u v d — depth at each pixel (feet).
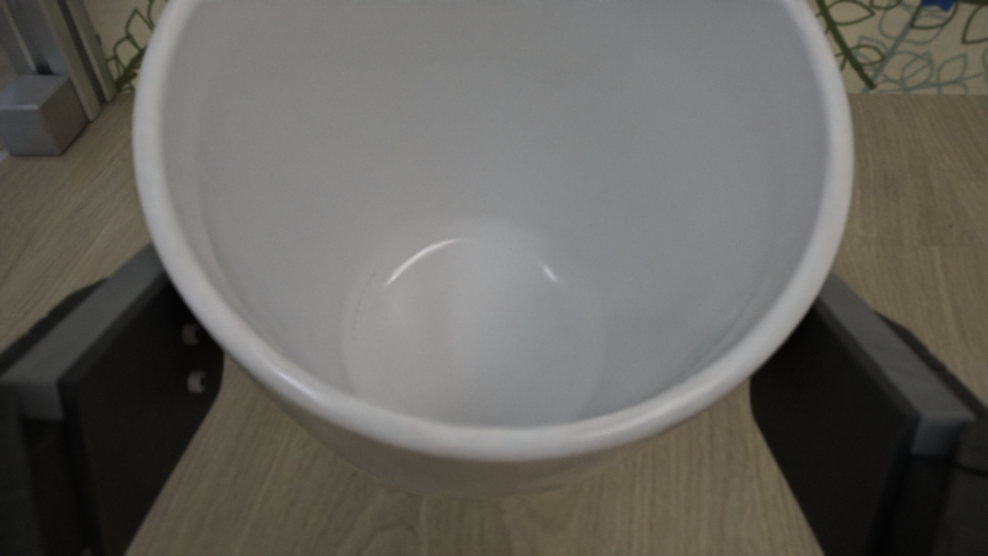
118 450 0.259
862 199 1.041
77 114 1.260
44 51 1.215
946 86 1.214
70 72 1.237
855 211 1.023
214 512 0.747
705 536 0.702
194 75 0.327
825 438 0.285
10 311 0.969
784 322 0.281
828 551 0.278
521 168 0.581
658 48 0.421
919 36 1.167
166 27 0.309
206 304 0.270
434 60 0.482
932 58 1.187
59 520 0.233
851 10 1.152
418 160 0.566
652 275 0.528
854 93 1.236
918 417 0.233
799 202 0.323
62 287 0.997
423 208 0.610
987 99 1.205
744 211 0.390
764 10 0.345
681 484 0.742
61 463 0.233
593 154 0.533
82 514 0.247
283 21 0.380
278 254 0.471
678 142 0.454
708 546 0.695
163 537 0.730
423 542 0.713
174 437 0.308
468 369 0.598
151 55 0.304
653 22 0.410
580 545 0.703
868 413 0.254
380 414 0.261
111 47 1.310
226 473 0.778
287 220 0.480
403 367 0.595
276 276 0.466
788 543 0.693
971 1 1.125
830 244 0.292
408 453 0.268
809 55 0.326
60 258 1.040
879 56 1.193
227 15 0.340
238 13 0.347
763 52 0.354
